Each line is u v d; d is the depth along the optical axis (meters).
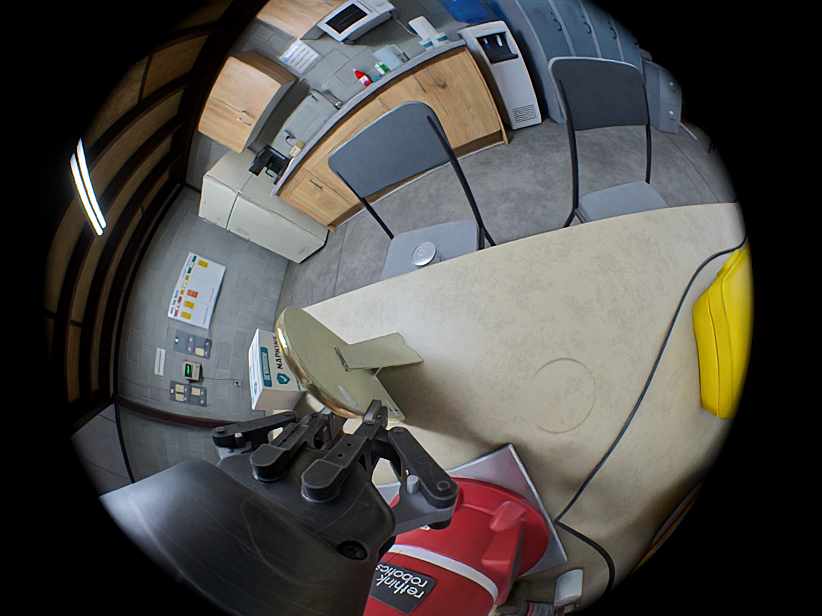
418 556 0.061
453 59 0.513
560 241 0.161
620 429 0.071
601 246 0.127
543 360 0.146
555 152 0.794
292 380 0.355
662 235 0.065
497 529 0.079
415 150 0.411
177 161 0.971
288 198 1.625
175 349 1.323
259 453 0.051
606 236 0.124
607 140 0.496
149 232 1.055
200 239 1.761
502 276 0.196
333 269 1.920
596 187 0.602
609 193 0.284
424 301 0.250
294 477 0.051
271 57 0.475
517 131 1.020
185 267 1.558
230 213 1.482
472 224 0.564
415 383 0.222
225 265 2.110
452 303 0.225
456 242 0.577
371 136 0.397
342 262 1.848
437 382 0.206
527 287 0.175
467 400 0.179
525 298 0.174
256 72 0.474
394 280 0.294
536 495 0.092
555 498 0.082
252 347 0.385
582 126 0.185
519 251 0.190
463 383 0.188
